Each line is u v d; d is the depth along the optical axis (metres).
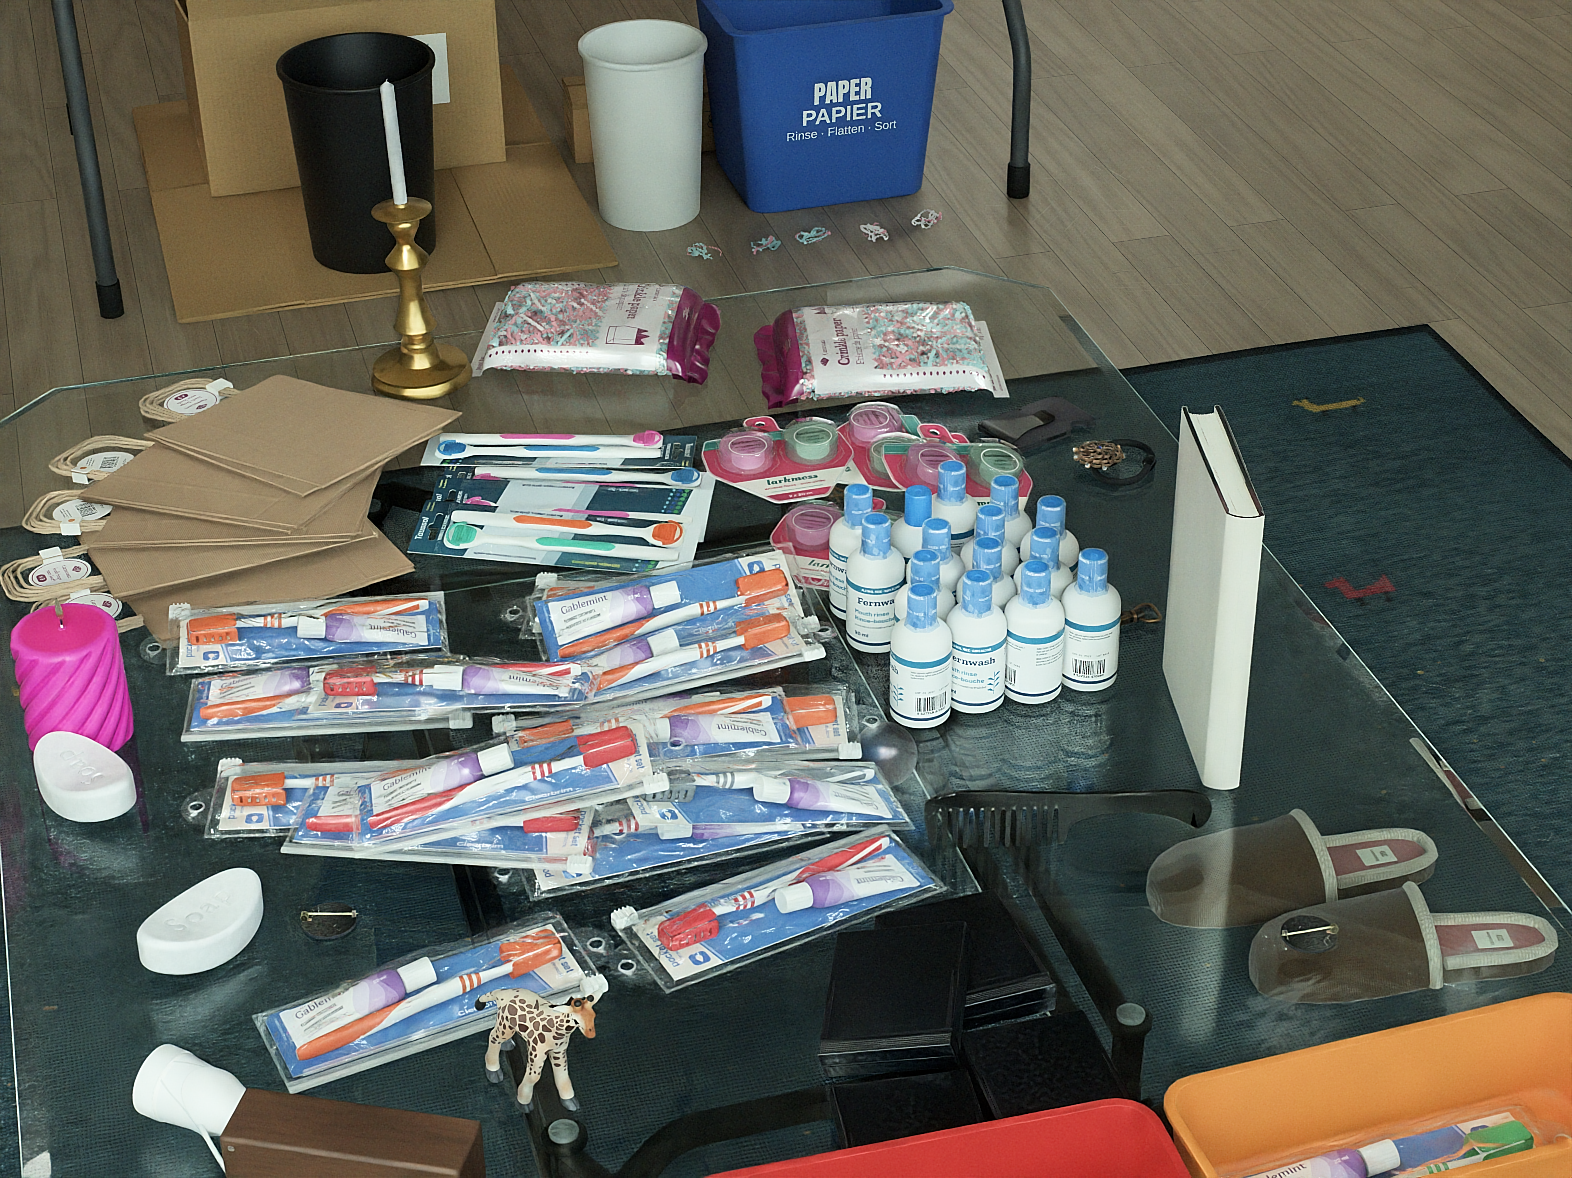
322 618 2.010
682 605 2.015
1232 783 1.859
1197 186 3.747
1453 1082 1.577
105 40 4.263
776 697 1.907
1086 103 4.001
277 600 2.066
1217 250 3.574
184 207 3.705
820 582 2.087
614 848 1.809
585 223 3.648
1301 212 3.671
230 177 3.716
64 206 3.735
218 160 3.699
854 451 2.258
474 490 2.189
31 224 3.687
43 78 4.132
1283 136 3.889
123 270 3.563
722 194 3.743
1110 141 3.881
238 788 1.842
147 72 4.147
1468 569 2.890
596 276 3.531
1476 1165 1.459
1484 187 3.733
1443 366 3.269
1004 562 1.980
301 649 2.009
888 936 1.672
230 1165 1.481
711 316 2.457
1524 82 4.049
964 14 4.314
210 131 3.675
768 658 1.943
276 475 2.185
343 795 1.809
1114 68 4.115
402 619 2.033
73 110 3.349
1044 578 1.906
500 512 2.153
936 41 3.603
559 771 1.769
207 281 3.510
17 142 3.925
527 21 4.311
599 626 1.992
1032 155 3.843
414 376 2.346
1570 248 3.567
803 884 1.744
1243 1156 1.551
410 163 3.459
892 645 1.904
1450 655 2.754
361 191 3.449
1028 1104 1.573
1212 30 4.243
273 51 3.642
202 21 3.594
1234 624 1.789
